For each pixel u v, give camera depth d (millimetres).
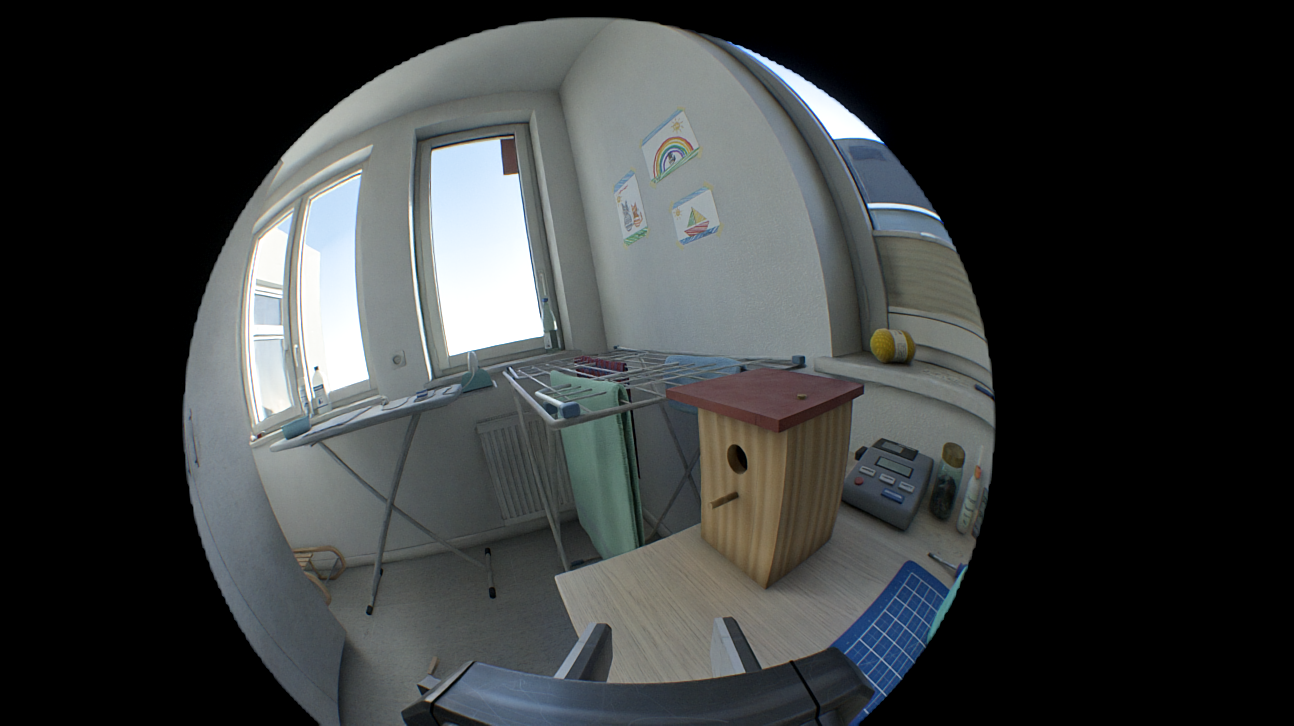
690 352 961
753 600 273
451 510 1640
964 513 140
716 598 292
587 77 870
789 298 592
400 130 999
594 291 1629
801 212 457
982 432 132
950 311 236
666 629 269
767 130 391
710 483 359
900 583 180
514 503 1602
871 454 373
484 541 1721
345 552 1468
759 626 237
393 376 1408
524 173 1482
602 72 752
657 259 1047
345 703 495
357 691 609
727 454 319
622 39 440
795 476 249
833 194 449
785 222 512
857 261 488
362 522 1482
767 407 235
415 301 1368
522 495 1601
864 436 478
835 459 272
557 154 1372
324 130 473
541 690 52
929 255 236
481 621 1140
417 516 1585
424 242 1424
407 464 1517
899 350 369
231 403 527
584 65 812
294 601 627
